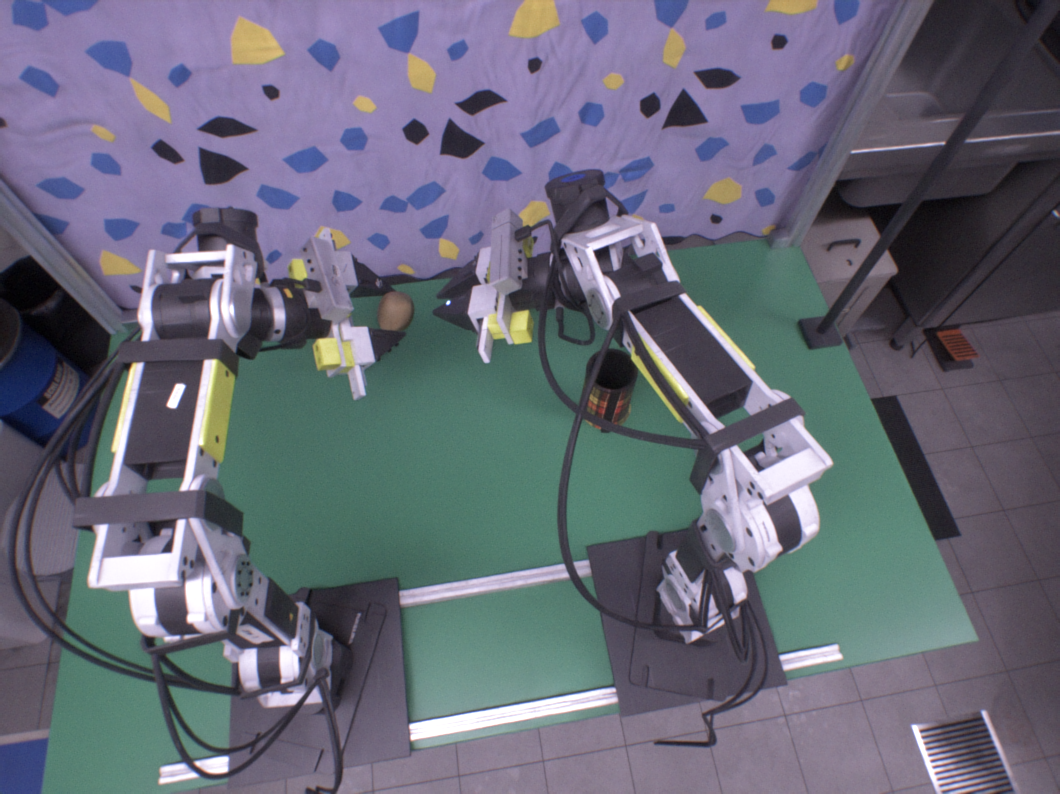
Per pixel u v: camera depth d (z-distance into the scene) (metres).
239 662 0.685
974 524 1.793
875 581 0.942
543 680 0.875
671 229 1.200
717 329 0.580
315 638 0.722
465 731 0.845
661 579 0.869
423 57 0.828
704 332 0.581
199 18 0.736
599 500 0.996
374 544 0.960
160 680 0.526
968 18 1.487
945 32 1.515
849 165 1.223
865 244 1.738
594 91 0.915
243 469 1.013
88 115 0.819
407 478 1.009
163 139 0.873
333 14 0.761
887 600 0.929
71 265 0.995
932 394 1.987
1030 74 1.372
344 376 1.094
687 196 1.127
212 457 0.523
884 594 0.933
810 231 1.757
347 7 0.754
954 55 1.559
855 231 1.759
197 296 0.546
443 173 1.002
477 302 0.708
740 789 1.488
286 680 0.686
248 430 1.045
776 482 0.491
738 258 1.224
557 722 0.851
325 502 0.990
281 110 0.853
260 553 0.951
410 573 0.941
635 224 0.638
